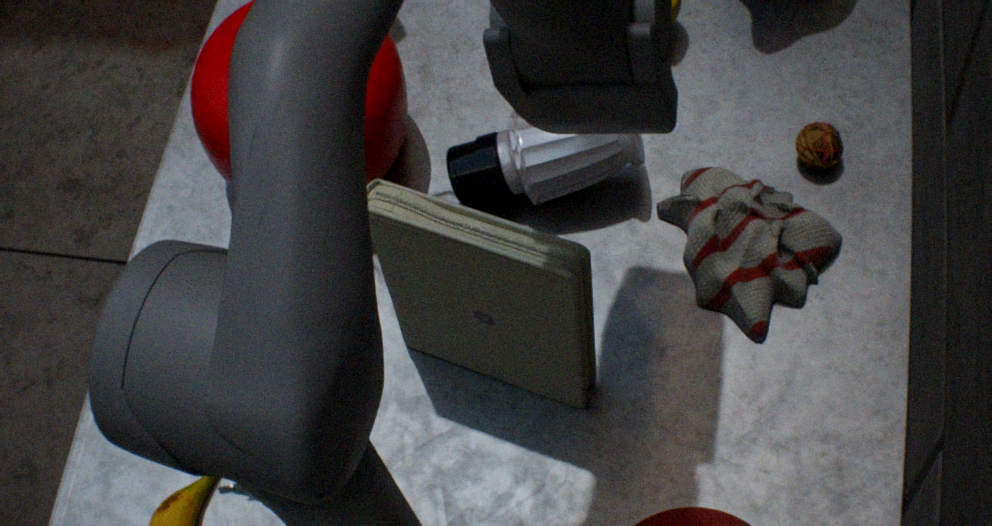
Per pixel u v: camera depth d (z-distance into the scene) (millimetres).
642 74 642
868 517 824
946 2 840
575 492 852
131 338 378
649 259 928
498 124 994
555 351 816
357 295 377
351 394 384
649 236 937
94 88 2184
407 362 907
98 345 381
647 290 917
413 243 770
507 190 929
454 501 857
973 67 728
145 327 378
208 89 891
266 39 372
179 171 1001
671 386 881
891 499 828
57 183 2097
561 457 865
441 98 1010
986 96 684
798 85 988
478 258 752
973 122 717
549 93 675
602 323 908
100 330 381
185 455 387
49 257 2030
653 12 635
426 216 755
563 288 740
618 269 927
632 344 899
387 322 923
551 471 861
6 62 2235
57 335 1961
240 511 865
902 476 835
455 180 929
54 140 2140
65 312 1979
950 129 792
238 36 382
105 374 381
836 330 889
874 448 846
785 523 828
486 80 1015
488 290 782
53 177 2103
